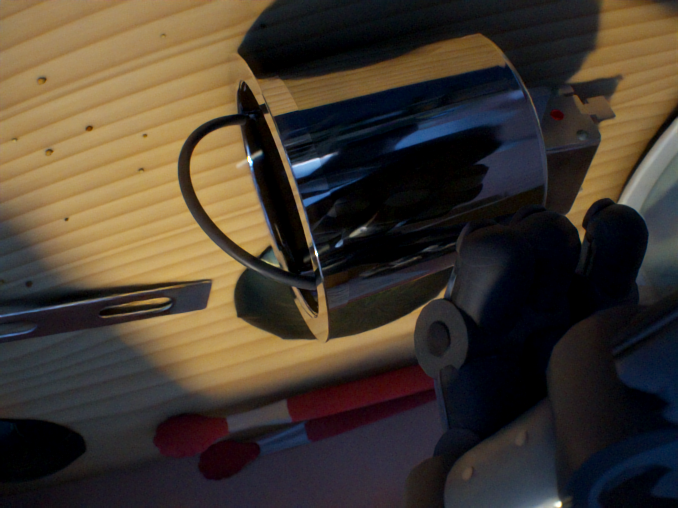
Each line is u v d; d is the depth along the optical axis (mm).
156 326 330
